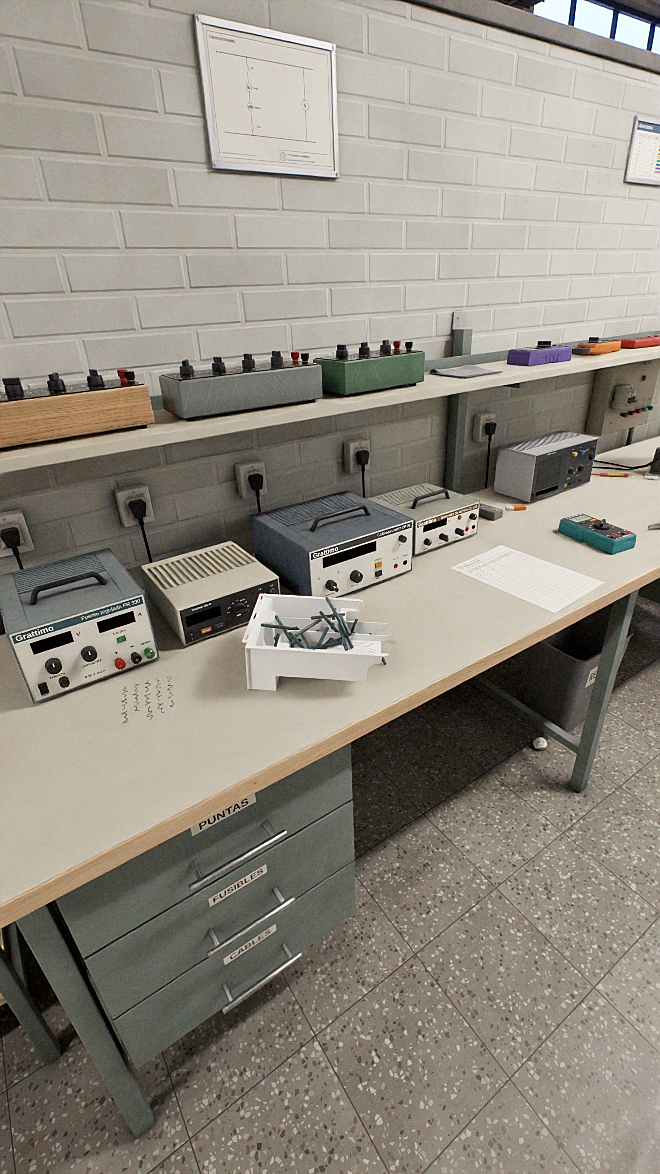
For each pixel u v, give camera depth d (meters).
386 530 1.260
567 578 1.309
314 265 1.333
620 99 1.676
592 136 1.669
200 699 0.969
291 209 1.253
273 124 1.160
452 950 1.371
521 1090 1.127
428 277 1.531
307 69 1.157
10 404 0.879
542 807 1.734
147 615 1.022
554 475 1.771
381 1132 1.080
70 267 1.062
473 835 1.656
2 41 0.896
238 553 1.287
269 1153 1.059
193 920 0.910
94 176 1.029
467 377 1.417
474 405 1.823
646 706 2.125
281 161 1.197
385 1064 1.174
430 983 1.308
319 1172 1.034
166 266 1.154
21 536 1.161
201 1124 1.101
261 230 1.234
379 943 1.392
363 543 1.235
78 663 0.981
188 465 1.347
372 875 1.555
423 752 1.961
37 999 1.311
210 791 0.787
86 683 1.005
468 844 1.630
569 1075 1.145
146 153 1.061
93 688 1.009
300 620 1.029
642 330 2.194
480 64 1.377
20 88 0.928
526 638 1.110
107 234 1.075
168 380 1.061
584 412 2.184
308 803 0.965
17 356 1.068
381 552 1.278
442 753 1.953
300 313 1.360
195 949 0.943
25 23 0.903
